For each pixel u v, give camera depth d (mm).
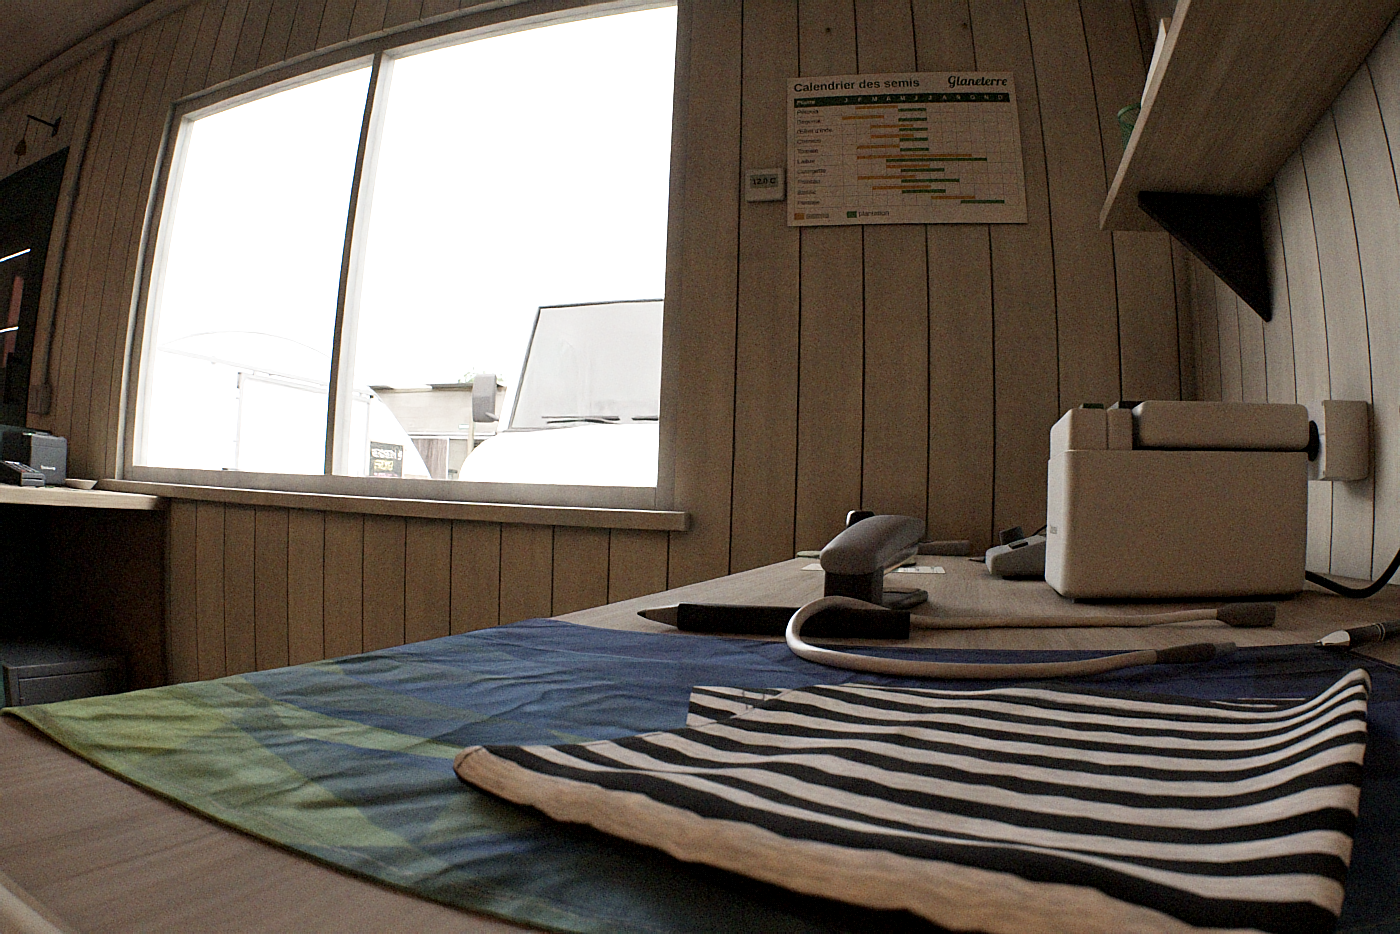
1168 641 376
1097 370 1369
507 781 158
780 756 182
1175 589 537
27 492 1504
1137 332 1351
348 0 1921
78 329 2150
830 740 195
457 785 171
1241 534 525
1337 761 113
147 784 137
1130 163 897
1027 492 1390
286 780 158
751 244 1560
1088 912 84
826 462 1492
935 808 141
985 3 1463
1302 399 818
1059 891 89
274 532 1830
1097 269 1378
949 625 450
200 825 127
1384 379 599
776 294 1540
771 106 1570
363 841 133
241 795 144
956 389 1438
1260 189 896
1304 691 234
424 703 242
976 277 1440
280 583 1816
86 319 2139
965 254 1448
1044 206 1412
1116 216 1080
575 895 122
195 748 167
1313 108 663
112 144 2193
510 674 296
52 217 2263
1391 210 553
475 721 227
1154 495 547
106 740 156
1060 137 1409
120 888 95
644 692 279
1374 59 527
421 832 141
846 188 1511
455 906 115
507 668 308
